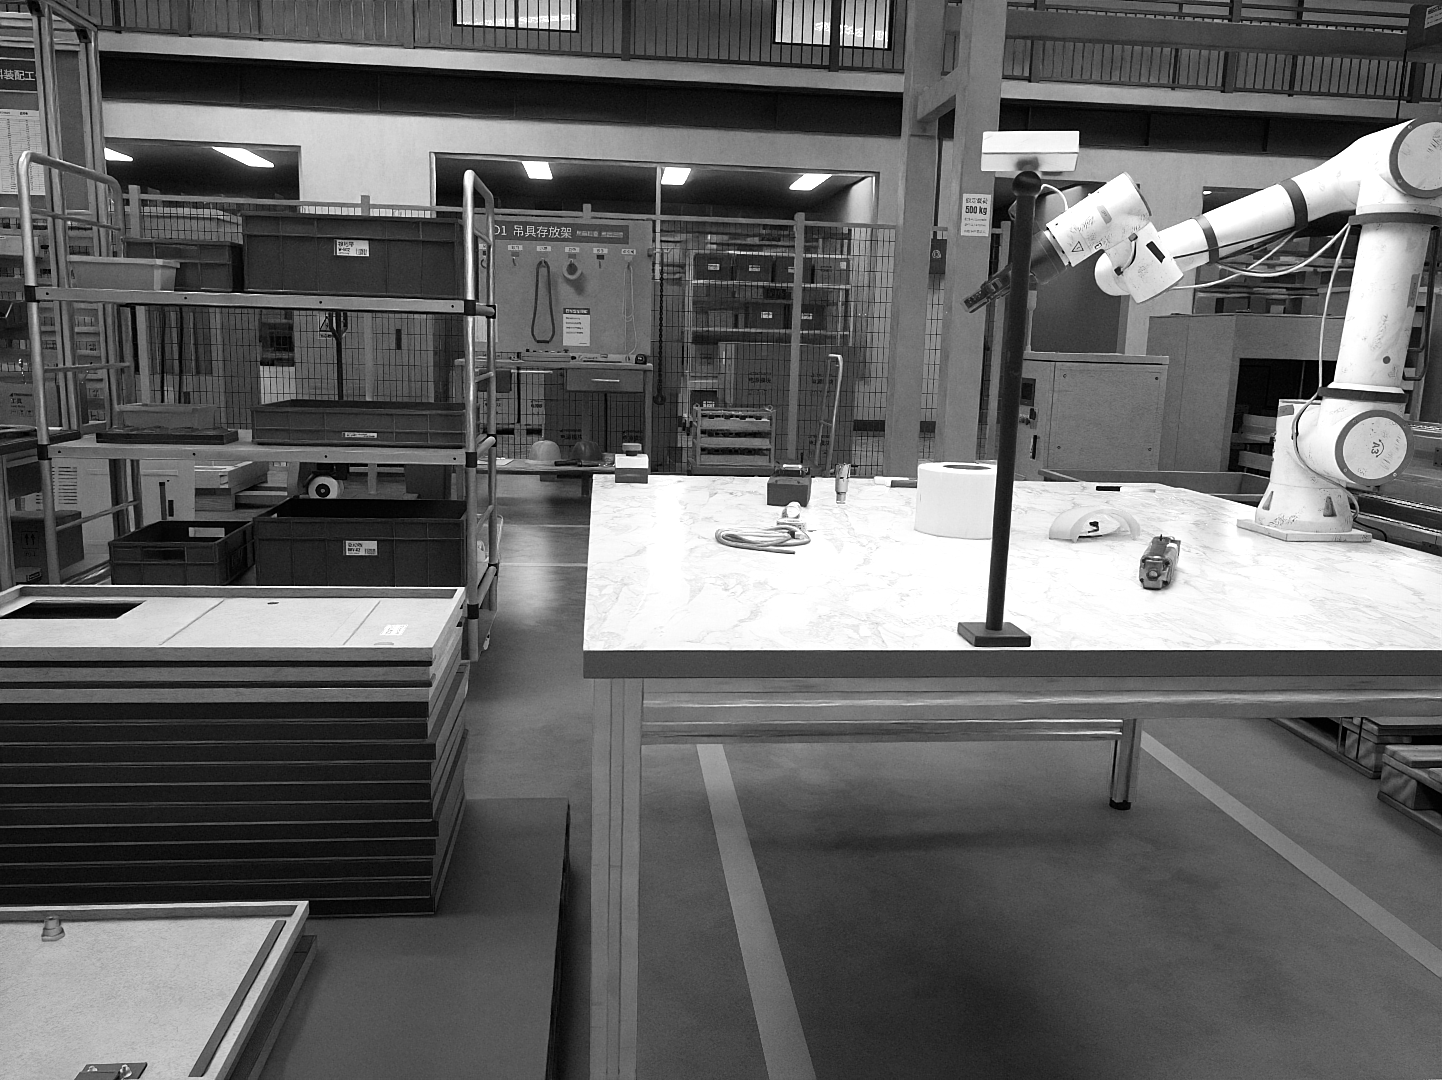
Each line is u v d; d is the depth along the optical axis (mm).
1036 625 1254
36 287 2995
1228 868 2412
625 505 2045
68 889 1752
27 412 3477
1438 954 2088
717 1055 1734
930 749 3067
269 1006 1517
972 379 4910
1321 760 3070
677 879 2292
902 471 5898
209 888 1773
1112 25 5627
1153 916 2199
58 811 1723
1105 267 1861
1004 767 2952
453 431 3276
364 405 3615
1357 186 1749
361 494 7422
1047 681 1171
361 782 1764
